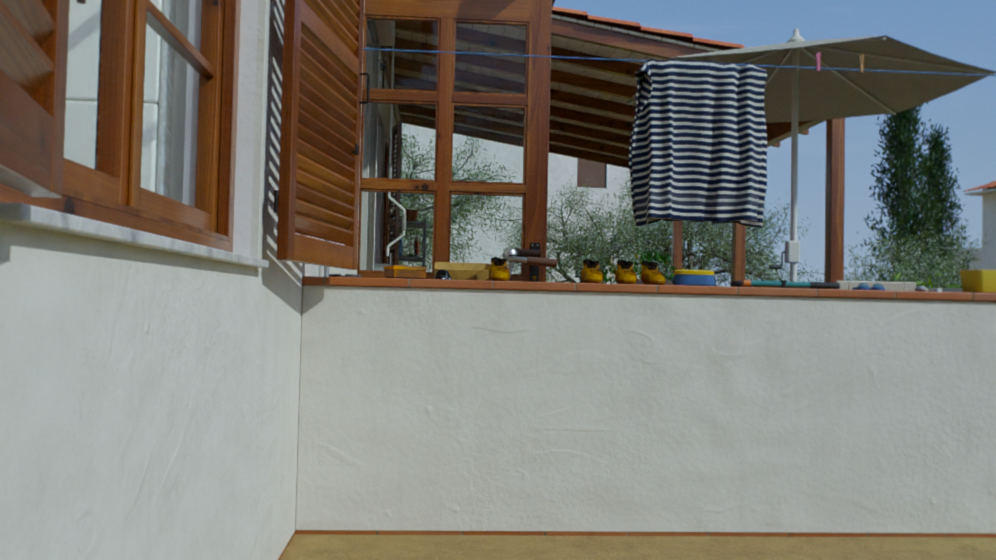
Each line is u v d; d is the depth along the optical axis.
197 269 1.738
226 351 2.000
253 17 2.345
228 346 2.019
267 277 2.470
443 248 4.081
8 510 0.981
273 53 2.475
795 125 5.087
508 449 3.156
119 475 1.330
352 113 2.991
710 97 3.480
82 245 1.168
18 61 0.782
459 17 4.120
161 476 1.539
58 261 1.095
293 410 2.997
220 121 2.279
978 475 3.275
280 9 2.565
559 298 3.185
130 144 1.610
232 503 2.101
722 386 3.218
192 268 1.702
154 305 1.476
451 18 4.117
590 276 3.218
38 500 1.056
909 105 5.479
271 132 2.474
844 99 5.619
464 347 3.156
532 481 3.158
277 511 2.730
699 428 3.207
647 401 3.196
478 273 3.394
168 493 1.582
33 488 1.042
